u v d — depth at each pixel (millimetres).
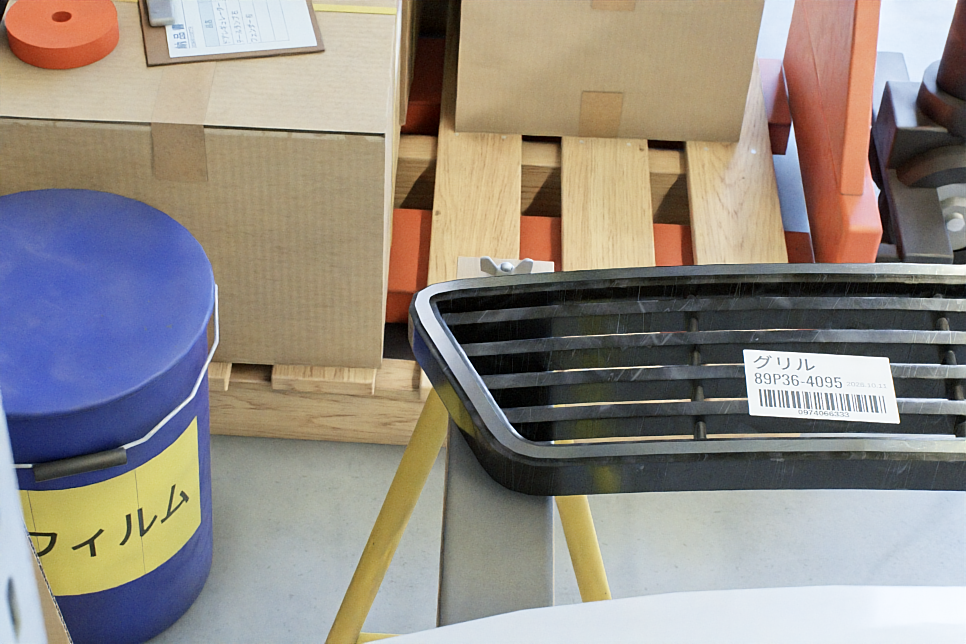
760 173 2232
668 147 2401
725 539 1943
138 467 1622
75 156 1752
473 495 1105
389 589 1870
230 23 1842
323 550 1904
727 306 1162
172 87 1763
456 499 1102
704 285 1175
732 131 2263
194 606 1841
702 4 2134
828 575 1914
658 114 2245
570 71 2200
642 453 1071
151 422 1598
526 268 1273
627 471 1076
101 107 1736
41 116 1722
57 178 1772
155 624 1794
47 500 1605
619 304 1171
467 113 2241
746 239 2138
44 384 1540
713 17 2147
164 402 1599
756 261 2110
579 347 1147
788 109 2391
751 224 2159
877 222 2019
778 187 2394
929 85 2175
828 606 993
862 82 2032
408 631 1832
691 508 1973
